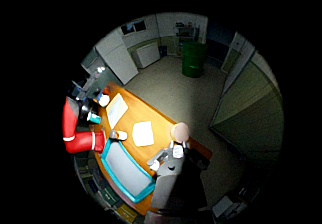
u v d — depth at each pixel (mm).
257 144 336
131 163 255
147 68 1736
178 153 228
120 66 964
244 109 311
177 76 1429
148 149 279
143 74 1615
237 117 425
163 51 1800
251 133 367
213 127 909
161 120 315
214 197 583
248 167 644
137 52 1049
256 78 160
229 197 435
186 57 919
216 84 1306
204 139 968
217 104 1133
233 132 618
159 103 1207
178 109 1143
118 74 1089
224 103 835
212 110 1101
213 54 1717
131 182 219
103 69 666
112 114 353
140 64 1583
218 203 465
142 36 778
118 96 402
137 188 208
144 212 135
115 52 526
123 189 189
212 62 1764
